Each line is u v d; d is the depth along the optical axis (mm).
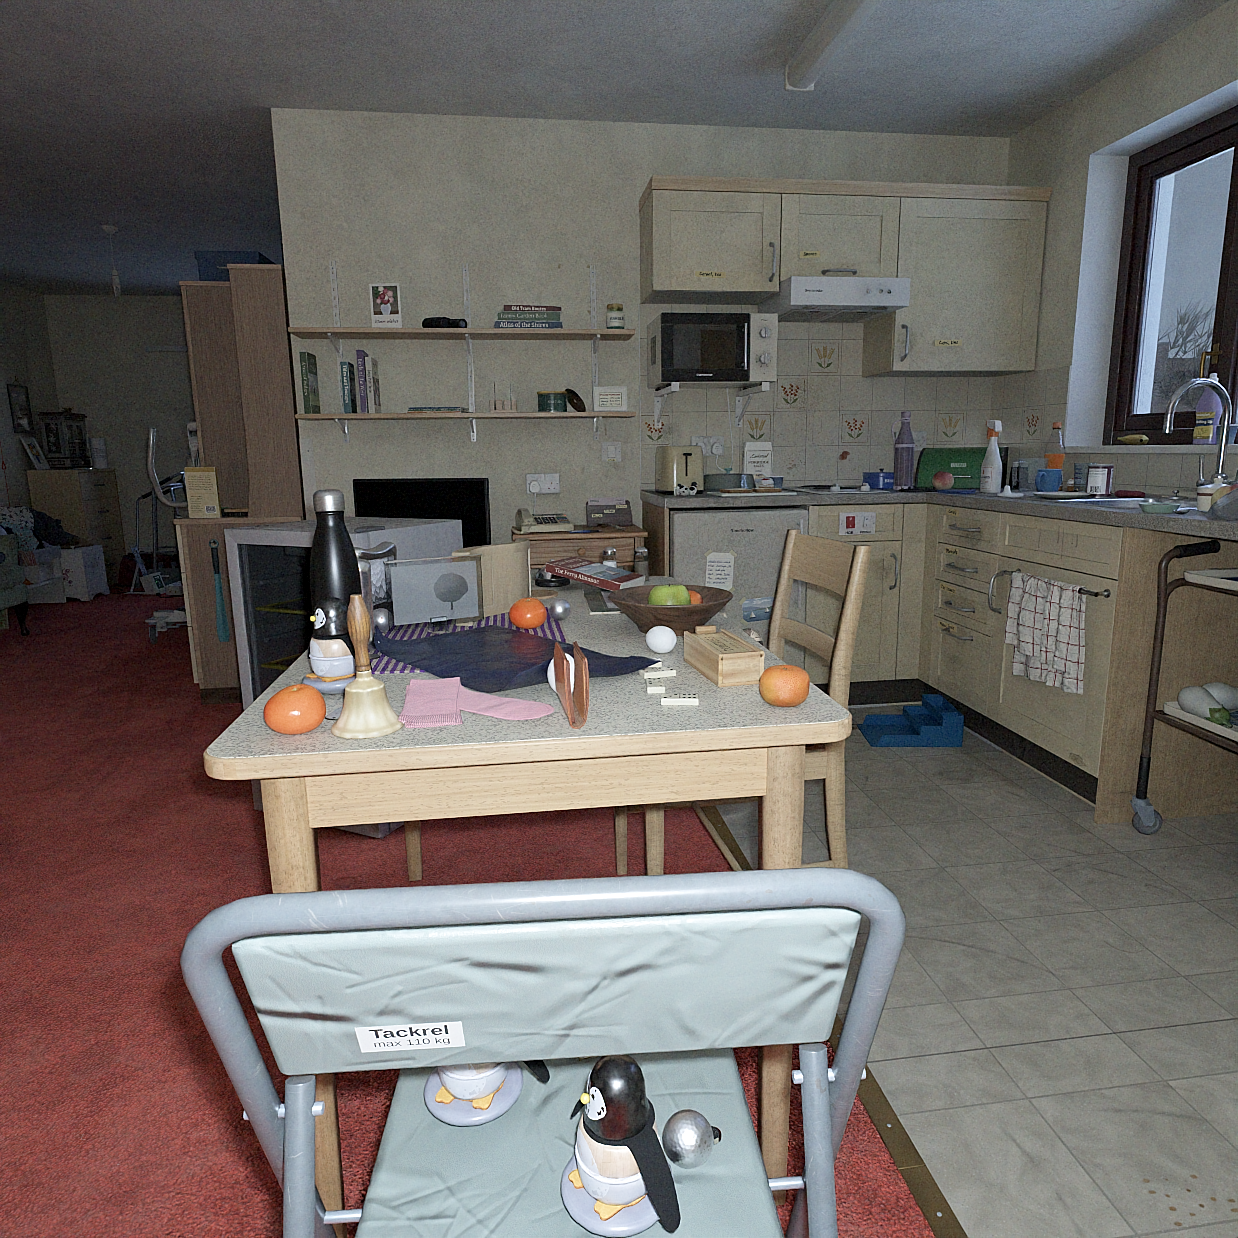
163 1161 1287
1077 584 2428
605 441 3647
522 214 3426
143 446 7188
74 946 1855
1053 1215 1176
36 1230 1175
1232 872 2106
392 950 517
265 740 952
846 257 3334
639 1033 587
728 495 3173
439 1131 745
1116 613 2275
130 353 7038
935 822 2408
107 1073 1472
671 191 3187
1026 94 3195
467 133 3340
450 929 519
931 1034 1540
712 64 2912
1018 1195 1208
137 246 5333
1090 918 1910
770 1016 588
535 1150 723
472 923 522
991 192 3346
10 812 2561
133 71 2908
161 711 3554
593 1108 635
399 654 1332
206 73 2930
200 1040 1552
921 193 3315
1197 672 2334
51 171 3913
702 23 2630
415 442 3535
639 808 2114
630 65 2911
